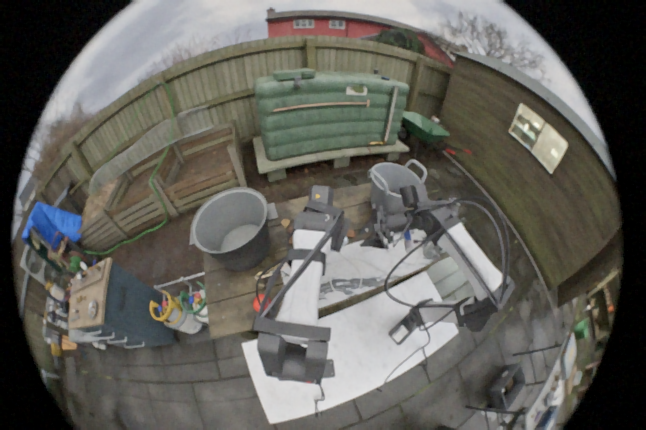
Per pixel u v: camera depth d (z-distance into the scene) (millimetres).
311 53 1614
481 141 2010
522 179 1519
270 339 216
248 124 2376
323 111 1709
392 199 748
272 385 534
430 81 2291
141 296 913
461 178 2443
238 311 634
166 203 1723
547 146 1691
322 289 685
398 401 1004
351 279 705
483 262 292
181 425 781
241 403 998
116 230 1593
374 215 521
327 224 338
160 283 1485
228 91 1826
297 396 515
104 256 1621
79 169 1155
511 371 809
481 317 274
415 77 2156
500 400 686
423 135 2227
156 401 848
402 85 1565
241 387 1071
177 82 1360
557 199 980
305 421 950
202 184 1799
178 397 931
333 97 1575
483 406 805
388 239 505
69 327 356
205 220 670
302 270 216
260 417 949
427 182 2293
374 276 711
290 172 2323
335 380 548
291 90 1400
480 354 1104
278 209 894
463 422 775
